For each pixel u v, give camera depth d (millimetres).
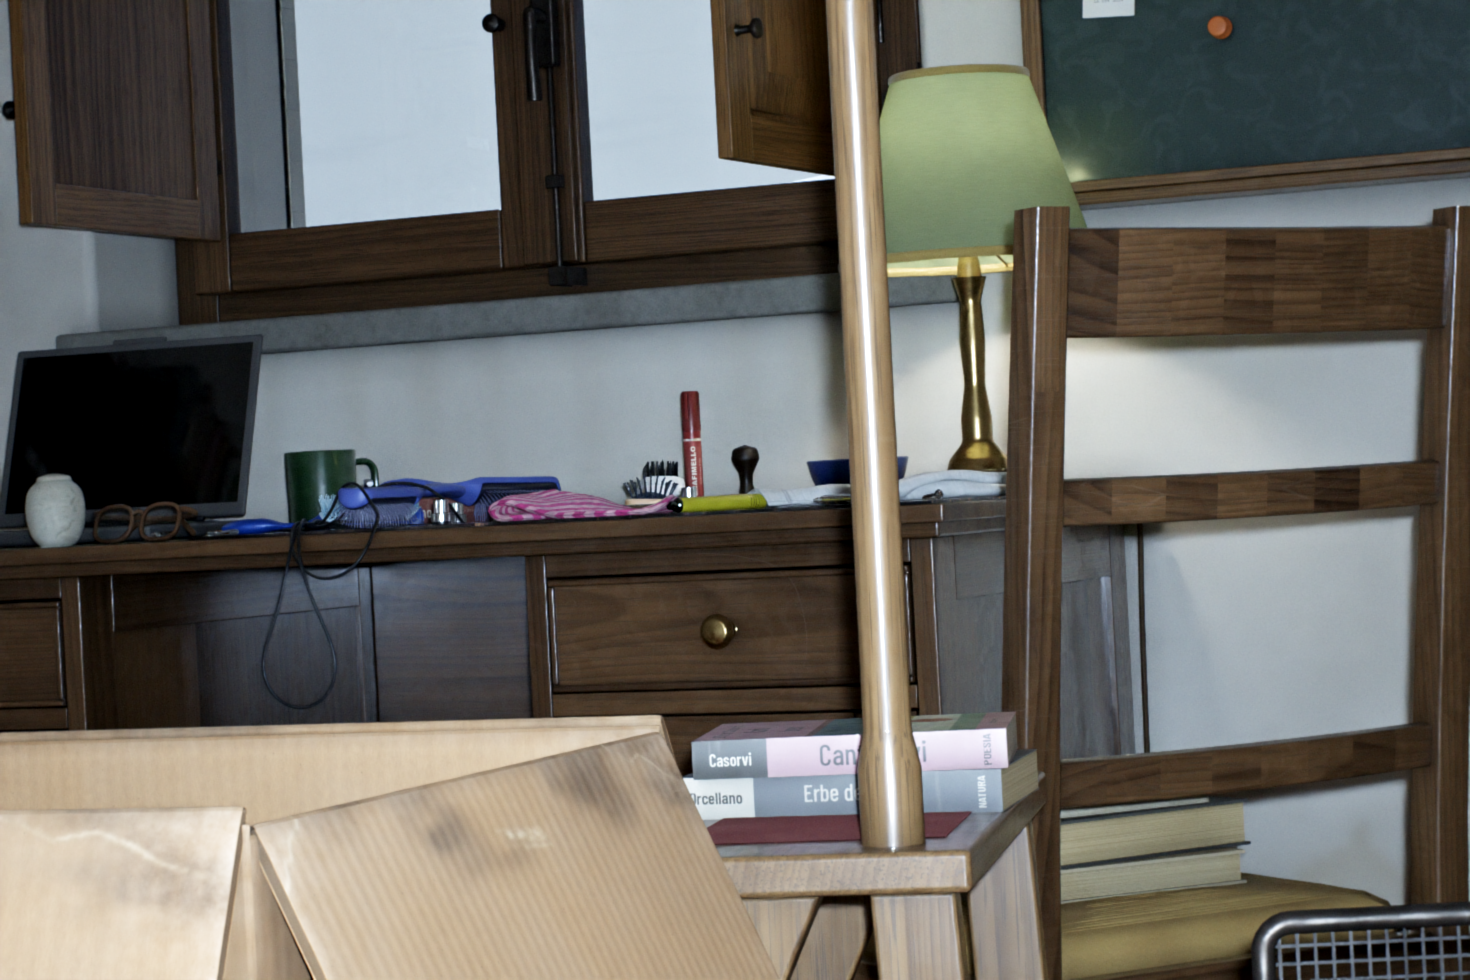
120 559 3230
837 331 3677
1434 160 3343
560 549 3052
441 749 1352
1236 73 3484
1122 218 3547
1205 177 3435
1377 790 3451
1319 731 3474
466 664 3791
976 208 3280
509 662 3769
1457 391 2387
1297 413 3477
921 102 3331
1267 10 3470
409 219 4061
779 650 2988
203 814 999
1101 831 2458
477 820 1132
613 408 3785
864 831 1698
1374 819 3453
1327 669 3470
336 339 3891
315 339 3902
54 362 3816
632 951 1190
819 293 3653
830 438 3683
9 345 4105
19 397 3817
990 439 3389
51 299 4080
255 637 3603
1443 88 3400
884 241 1702
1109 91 3538
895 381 3651
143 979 984
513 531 3063
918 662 2937
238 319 4202
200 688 3493
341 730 1369
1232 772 2311
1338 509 2340
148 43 4009
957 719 1939
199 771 1392
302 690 3692
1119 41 3533
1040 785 2048
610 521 3024
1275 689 3492
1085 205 3493
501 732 1343
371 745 1363
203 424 3724
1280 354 3483
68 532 3282
